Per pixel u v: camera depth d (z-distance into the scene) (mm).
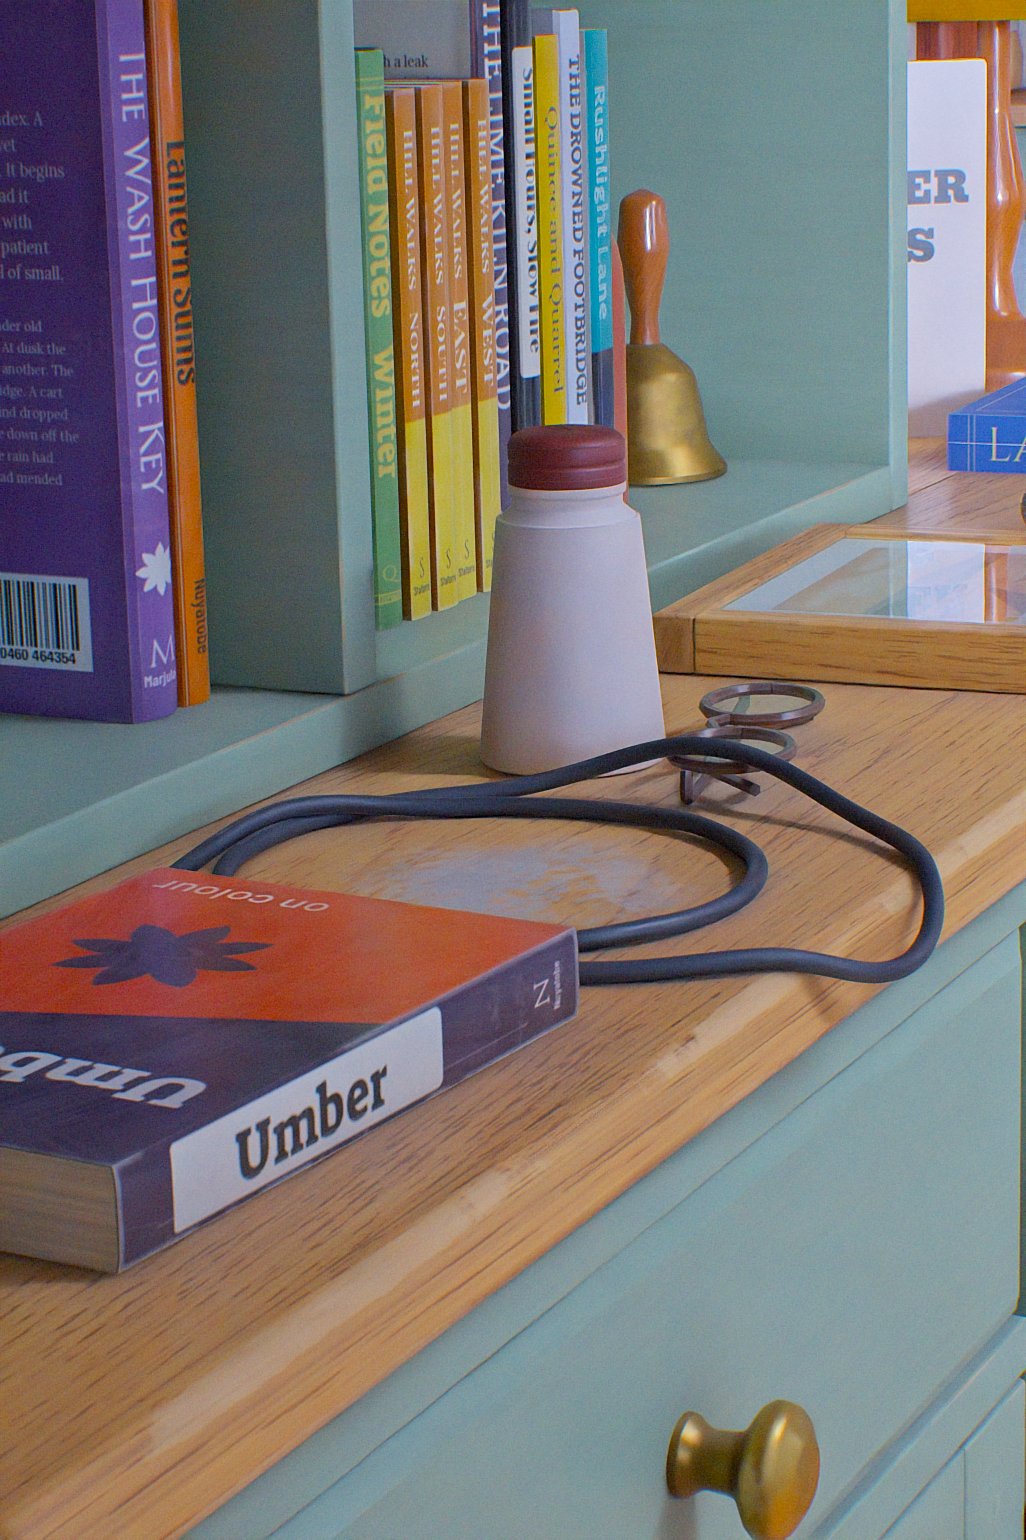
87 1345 716
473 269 1329
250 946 896
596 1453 909
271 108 1150
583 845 1080
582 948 967
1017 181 2038
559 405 1408
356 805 1106
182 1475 684
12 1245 763
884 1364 1099
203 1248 765
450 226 1311
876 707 1249
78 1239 753
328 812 1103
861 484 1596
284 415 1173
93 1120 772
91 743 1131
